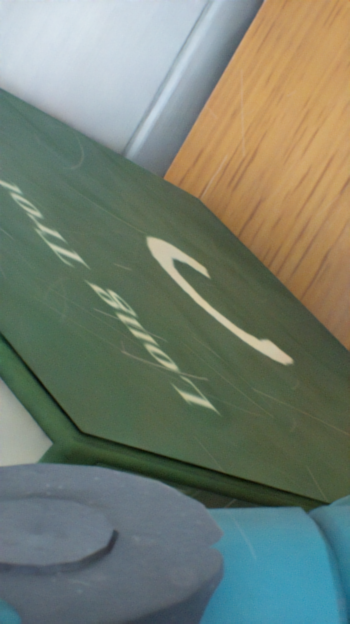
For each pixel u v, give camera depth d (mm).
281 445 256
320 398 310
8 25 391
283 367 309
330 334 383
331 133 402
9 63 397
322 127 403
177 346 262
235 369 278
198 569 113
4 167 280
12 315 210
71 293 241
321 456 270
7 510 121
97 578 112
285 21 416
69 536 117
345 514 124
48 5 397
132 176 368
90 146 361
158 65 438
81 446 189
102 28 415
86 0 406
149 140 451
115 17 417
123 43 424
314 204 400
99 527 118
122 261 285
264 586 114
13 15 390
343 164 398
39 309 222
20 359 199
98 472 129
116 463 195
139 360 237
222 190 415
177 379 244
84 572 113
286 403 285
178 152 425
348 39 405
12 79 400
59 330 220
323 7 411
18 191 273
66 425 191
